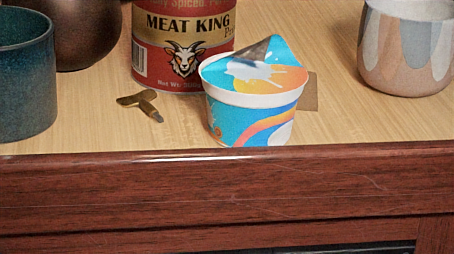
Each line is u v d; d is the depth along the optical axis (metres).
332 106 0.768
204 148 0.625
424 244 0.710
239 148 0.627
